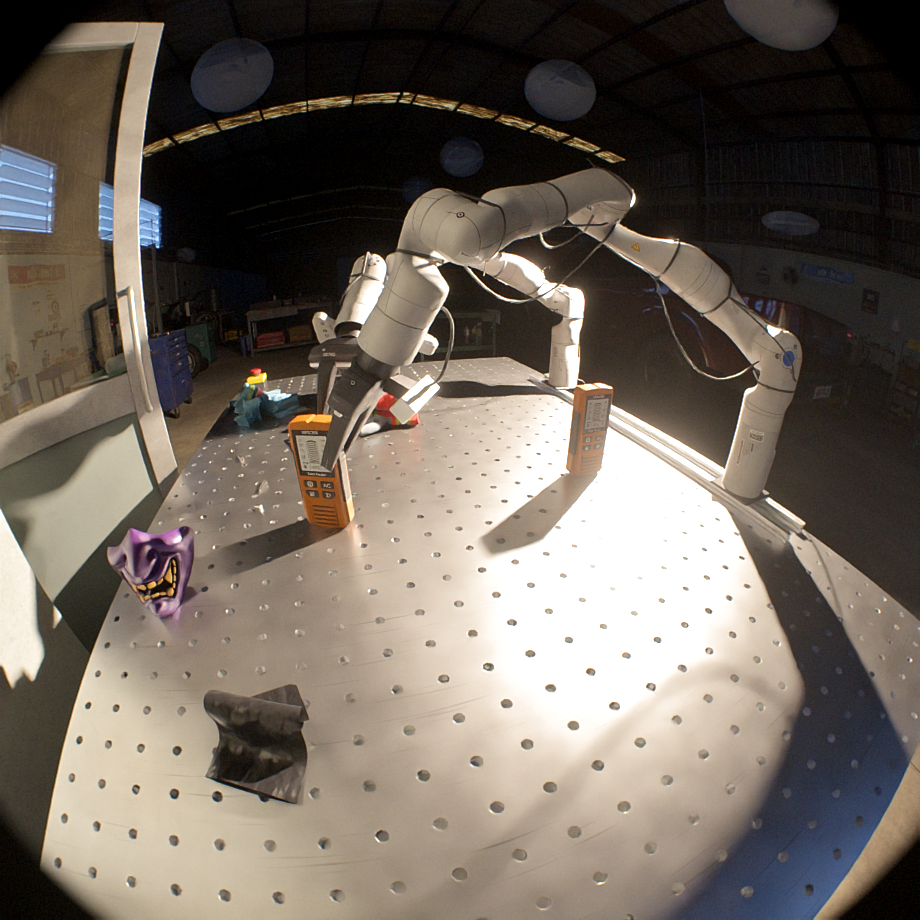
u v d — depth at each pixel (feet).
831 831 0.390
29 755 0.671
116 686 0.902
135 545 1.178
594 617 1.449
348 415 1.436
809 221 16.527
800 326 6.412
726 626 1.308
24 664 0.974
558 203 1.333
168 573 1.309
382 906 0.482
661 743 0.907
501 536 1.957
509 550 1.856
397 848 0.652
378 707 1.087
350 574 1.678
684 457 2.792
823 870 0.291
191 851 0.481
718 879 0.431
